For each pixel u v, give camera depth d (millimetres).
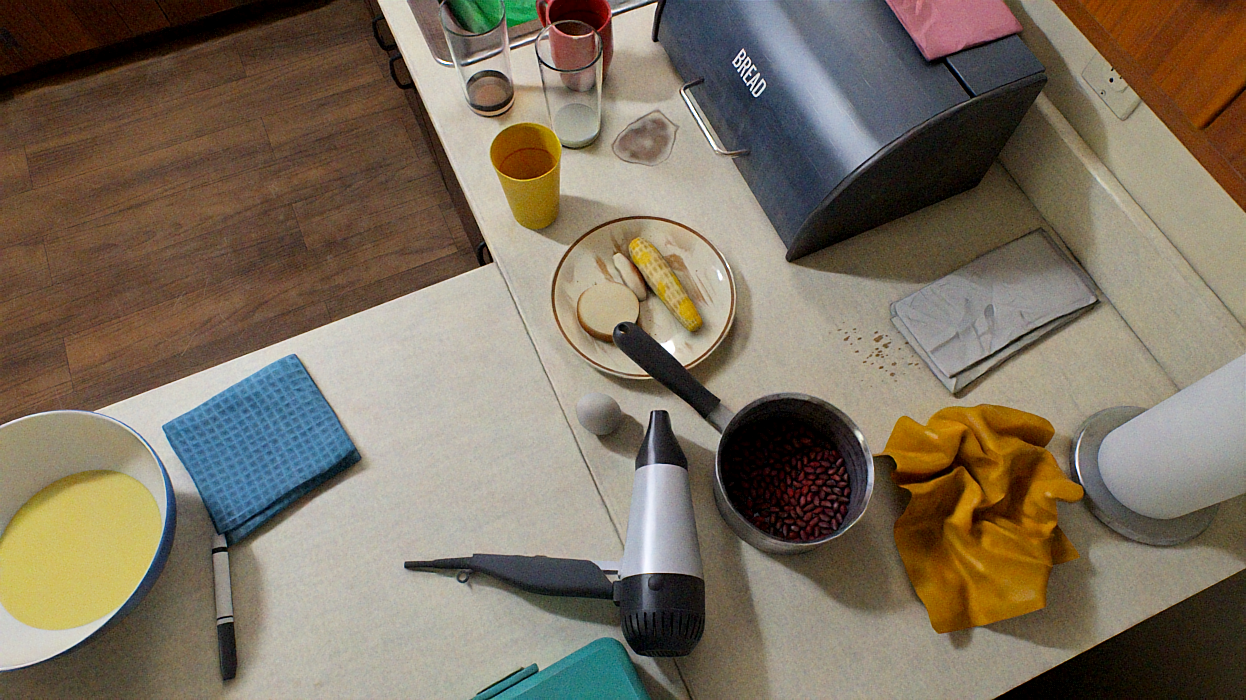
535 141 903
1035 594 741
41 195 2065
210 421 839
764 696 750
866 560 801
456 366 884
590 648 688
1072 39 855
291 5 2331
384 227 2033
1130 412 852
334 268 1984
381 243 2014
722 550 804
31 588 760
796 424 846
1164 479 744
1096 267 916
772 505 812
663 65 1058
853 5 862
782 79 886
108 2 2022
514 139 896
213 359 1884
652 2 1100
